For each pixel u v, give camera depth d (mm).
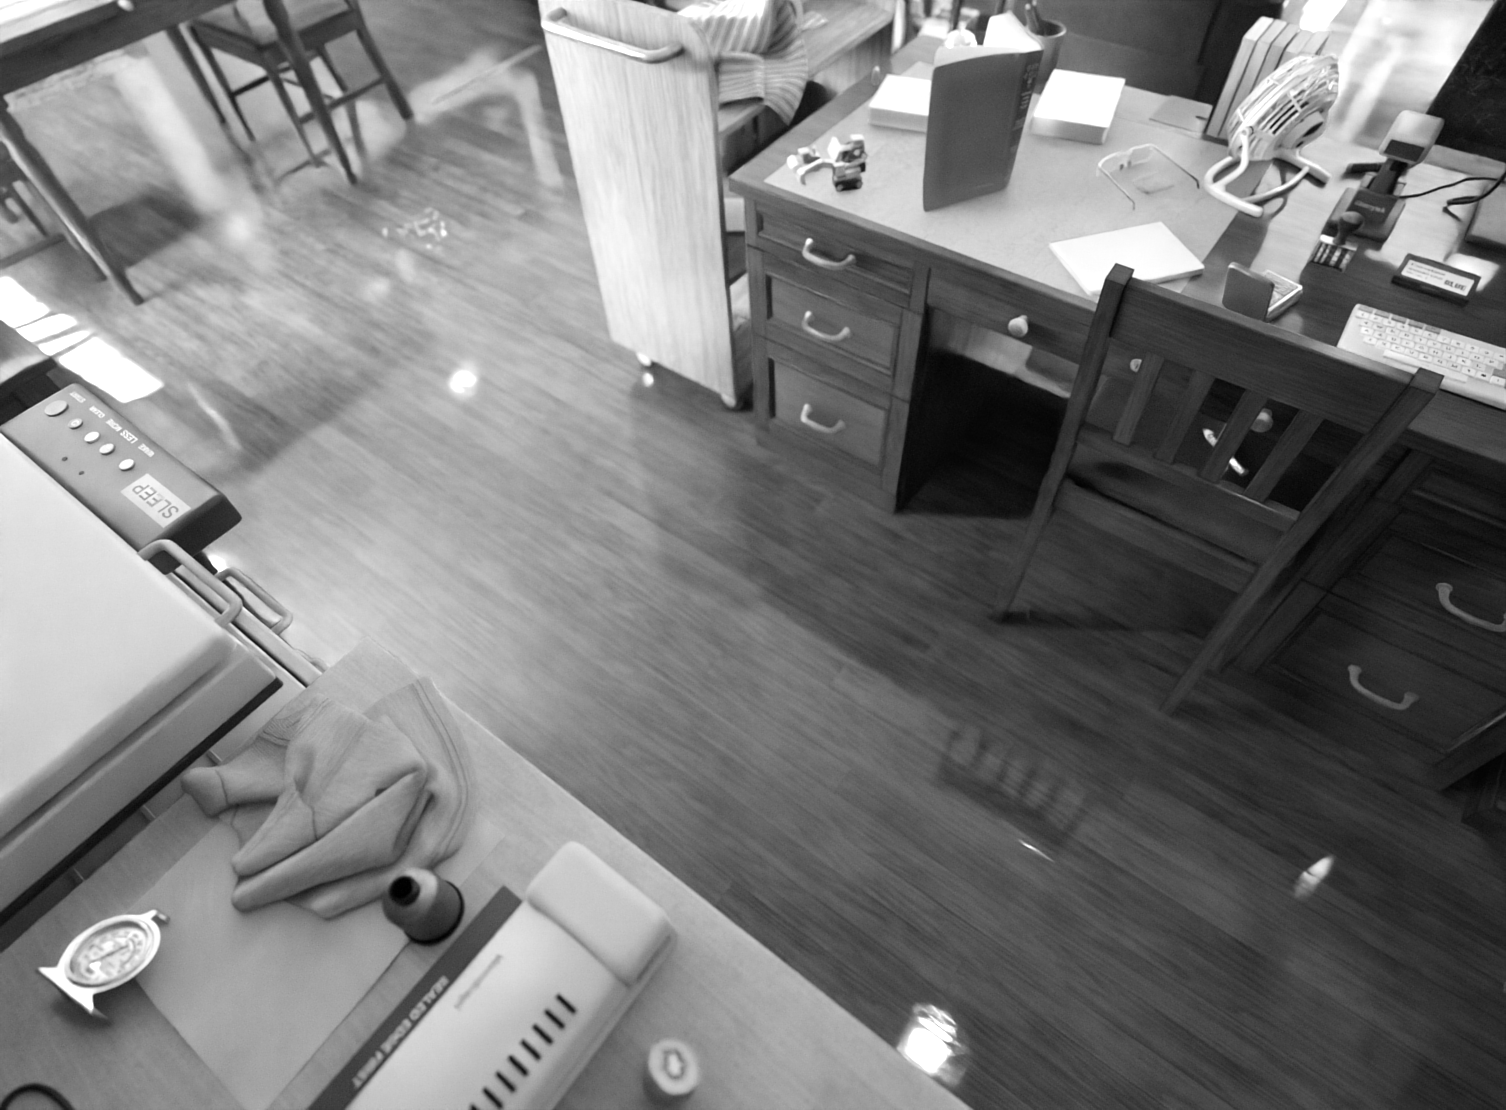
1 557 851
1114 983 1480
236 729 969
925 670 1857
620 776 1738
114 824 789
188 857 761
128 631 792
